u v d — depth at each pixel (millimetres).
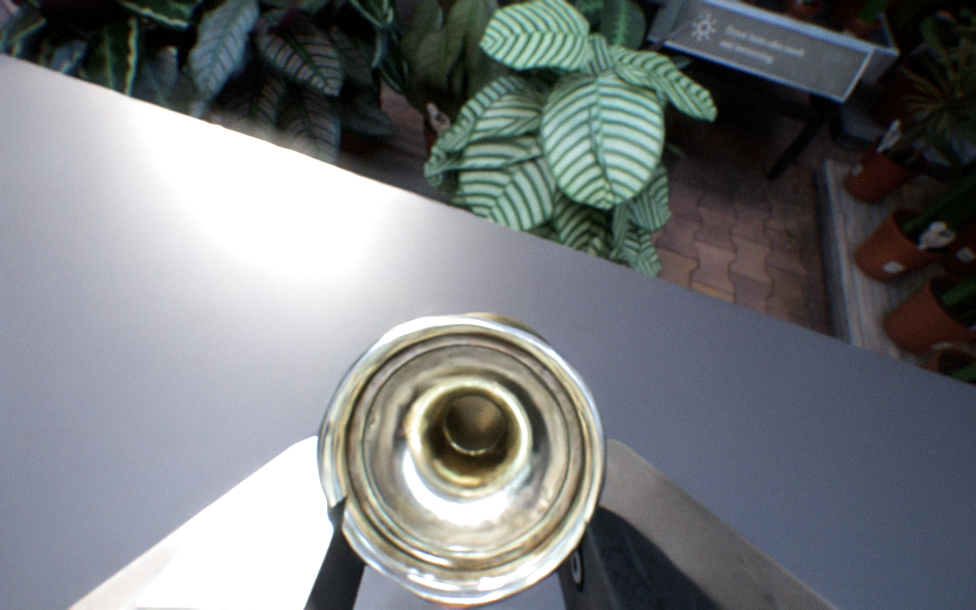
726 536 74
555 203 866
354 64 1044
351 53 1042
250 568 64
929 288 1391
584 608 75
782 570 68
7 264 385
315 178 489
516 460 88
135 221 427
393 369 82
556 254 483
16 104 481
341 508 77
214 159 482
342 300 415
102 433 328
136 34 976
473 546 84
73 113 486
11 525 292
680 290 482
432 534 85
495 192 898
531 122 849
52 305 372
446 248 465
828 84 1539
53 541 291
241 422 346
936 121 1659
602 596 66
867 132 2154
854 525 375
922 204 1910
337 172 498
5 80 497
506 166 880
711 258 1676
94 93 507
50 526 295
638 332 445
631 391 410
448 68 1165
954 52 1957
